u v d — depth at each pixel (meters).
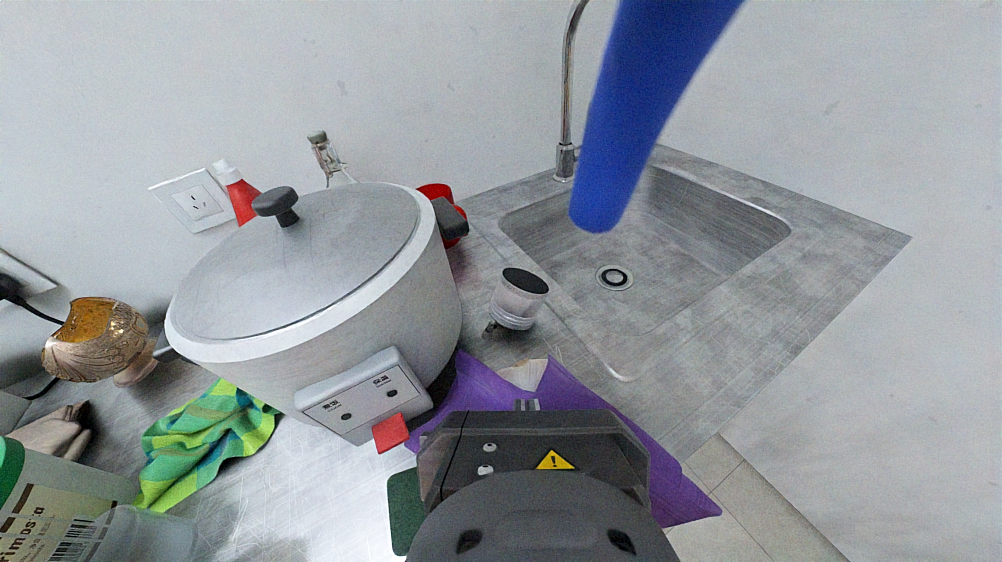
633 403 0.304
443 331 0.306
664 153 0.733
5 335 0.378
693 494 0.236
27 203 0.319
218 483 0.284
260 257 0.220
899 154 0.410
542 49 0.535
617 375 0.325
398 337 0.244
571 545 0.054
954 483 0.492
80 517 0.225
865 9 0.376
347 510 0.259
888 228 0.448
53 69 0.273
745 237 0.566
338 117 0.449
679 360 0.331
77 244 0.368
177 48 0.315
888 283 0.483
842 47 0.414
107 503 0.250
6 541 0.181
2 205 0.308
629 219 0.800
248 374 0.196
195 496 0.276
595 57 0.595
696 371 0.319
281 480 0.282
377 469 0.284
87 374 0.332
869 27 0.381
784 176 0.565
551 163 0.719
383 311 0.219
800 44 0.455
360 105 0.454
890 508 0.610
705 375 0.314
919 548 0.581
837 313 0.346
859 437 0.622
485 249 0.518
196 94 0.348
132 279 0.428
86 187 0.342
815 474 0.757
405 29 0.419
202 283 0.218
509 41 0.499
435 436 0.141
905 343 0.491
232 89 0.364
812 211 0.502
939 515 0.529
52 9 0.251
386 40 0.416
